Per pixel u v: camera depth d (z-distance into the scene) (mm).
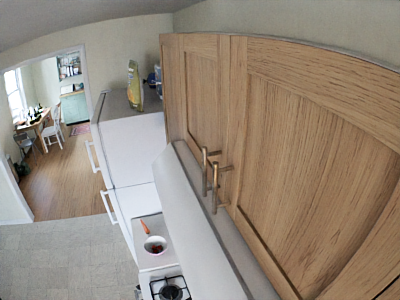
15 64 1559
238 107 380
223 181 516
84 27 1718
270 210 343
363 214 165
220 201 565
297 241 277
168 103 1104
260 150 349
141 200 1539
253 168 381
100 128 1213
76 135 4929
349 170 182
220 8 995
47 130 4187
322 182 223
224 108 439
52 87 5185
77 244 2270
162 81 1140
